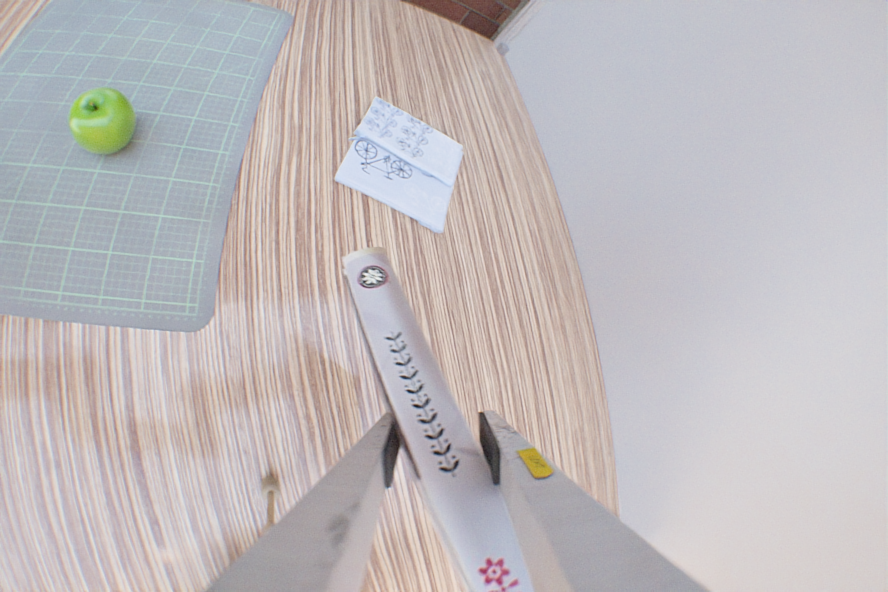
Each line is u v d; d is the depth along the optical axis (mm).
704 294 427
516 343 489
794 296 300
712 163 397
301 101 396
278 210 342
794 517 244
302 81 405
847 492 186
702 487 394
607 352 596
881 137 167
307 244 352
